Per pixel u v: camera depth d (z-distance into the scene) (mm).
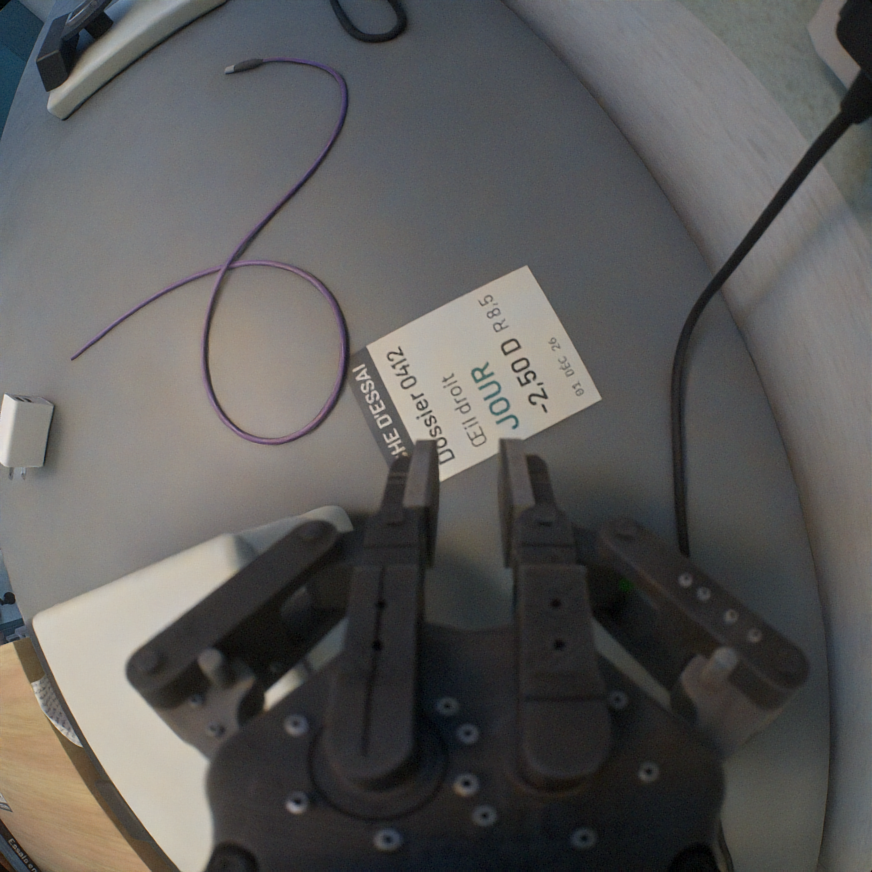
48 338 257
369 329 223
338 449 223
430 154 224
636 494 205
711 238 204
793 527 192
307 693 66
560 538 97
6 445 213
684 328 189
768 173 135
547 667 63
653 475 204
